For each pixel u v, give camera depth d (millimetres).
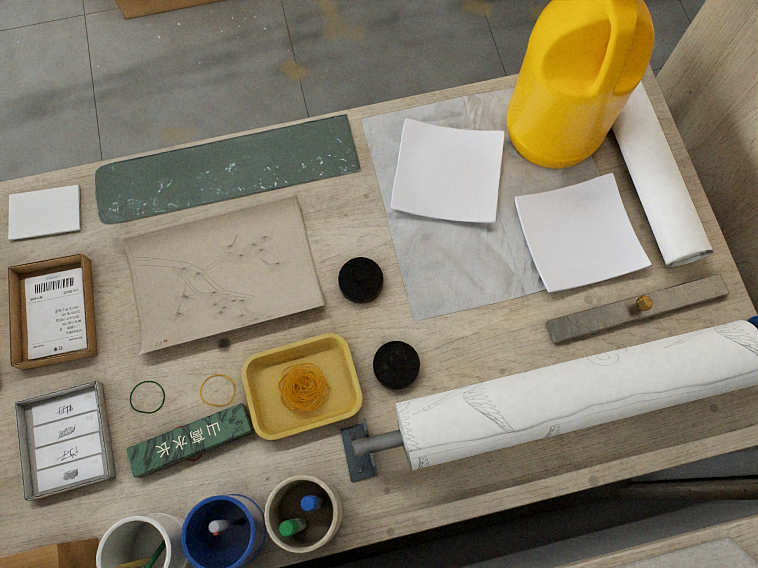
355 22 2036
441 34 2021
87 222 988
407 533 852
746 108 971
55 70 1987
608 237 968
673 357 809
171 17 2045
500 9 2049
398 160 1002
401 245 973
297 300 944
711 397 903
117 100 1954
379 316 941
